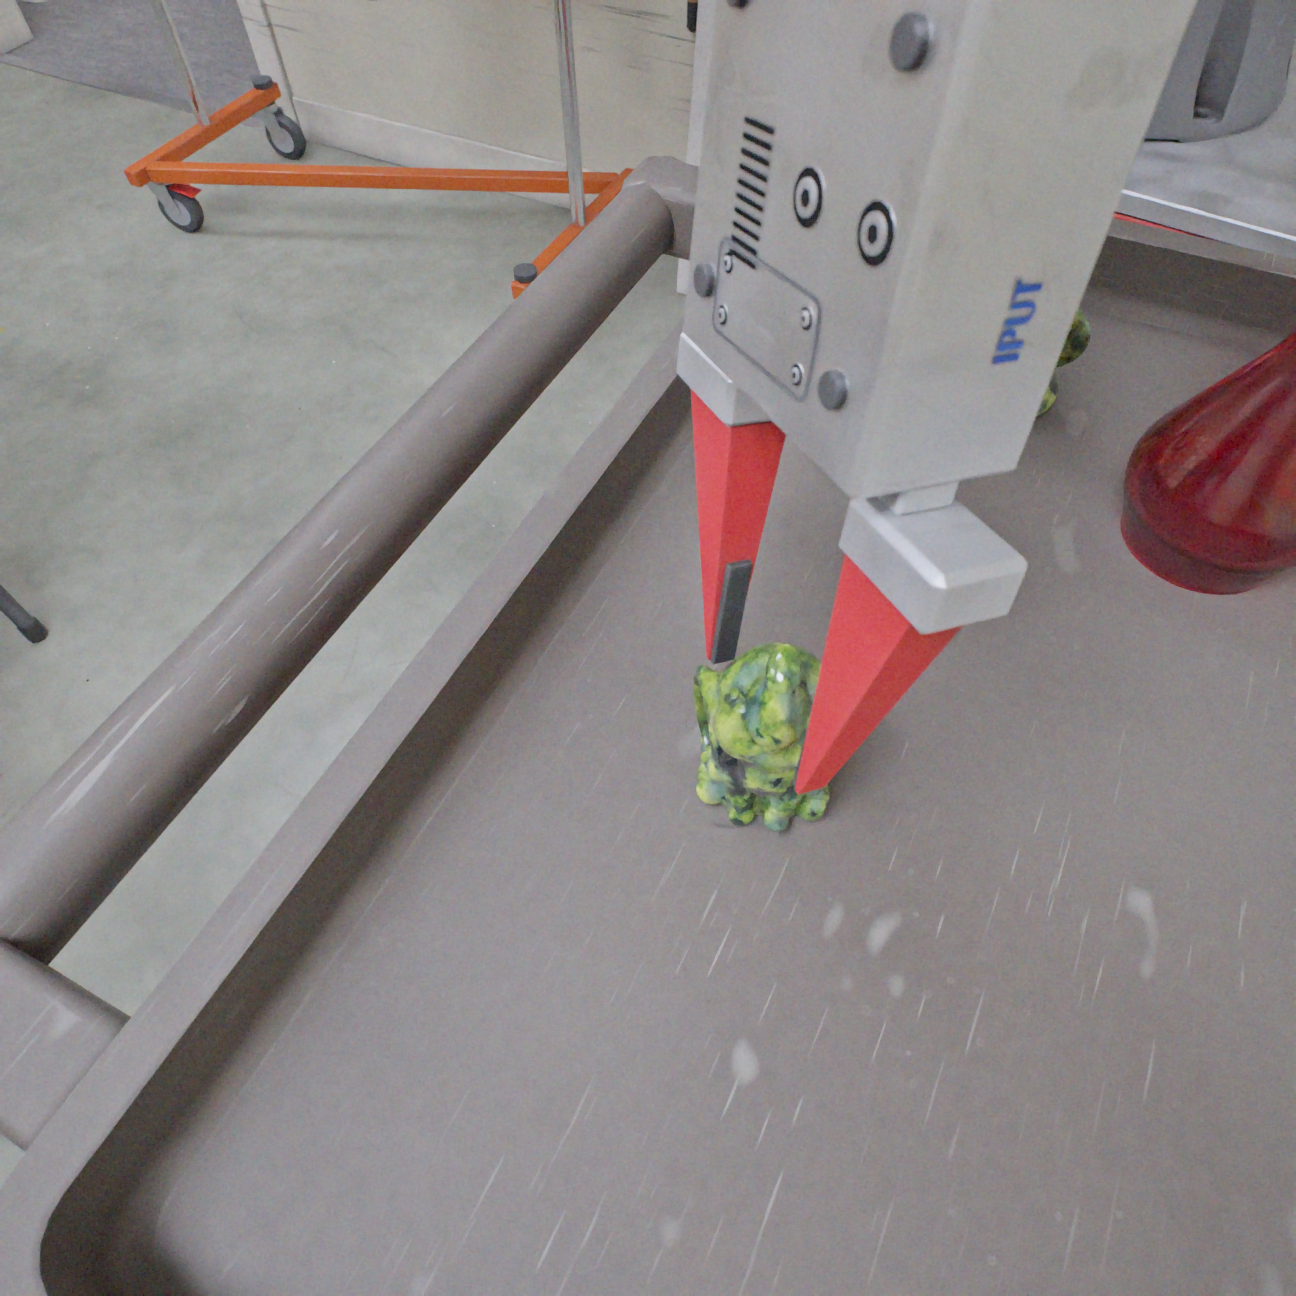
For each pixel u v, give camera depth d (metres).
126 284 1.920
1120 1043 0.211
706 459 0.213
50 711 1.312
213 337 1.811
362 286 1.904
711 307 0.173
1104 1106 0.203
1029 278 0.129
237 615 0.254
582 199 1.703
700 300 0.177
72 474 1.593
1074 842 0.239
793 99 0.136
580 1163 0.198
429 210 2.070
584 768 0.254
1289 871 0.234
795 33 0.132
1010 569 0.146
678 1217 0.192
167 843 1.192
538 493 1.550
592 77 1.819
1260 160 0.675
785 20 0.134
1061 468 0.319
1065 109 0.114
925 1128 0.201
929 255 0.120
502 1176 0.197
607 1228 0.191
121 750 0.230
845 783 0.250
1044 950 0.223
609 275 0.357
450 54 1.923
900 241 0.121
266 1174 0.198
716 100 0.156
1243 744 0.255
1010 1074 0.207
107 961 1.105
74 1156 0.176
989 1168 0.197
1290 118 0.710
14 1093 0.184
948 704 0.264
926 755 0.255
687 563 0.296
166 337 1.813
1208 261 0.345
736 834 0.242
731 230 0.160
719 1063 0.210
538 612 0.276
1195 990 0.217
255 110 2.085
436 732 0.244
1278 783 0.248
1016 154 0.115
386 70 2.022
